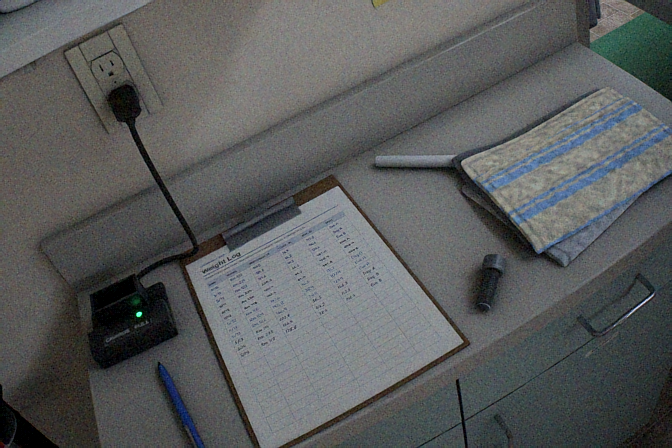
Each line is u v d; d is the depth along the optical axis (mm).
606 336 708
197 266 764
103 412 643
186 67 709
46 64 655
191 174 765
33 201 734
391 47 780
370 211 744
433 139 802
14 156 697
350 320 630
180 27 682
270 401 587
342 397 565
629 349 766
